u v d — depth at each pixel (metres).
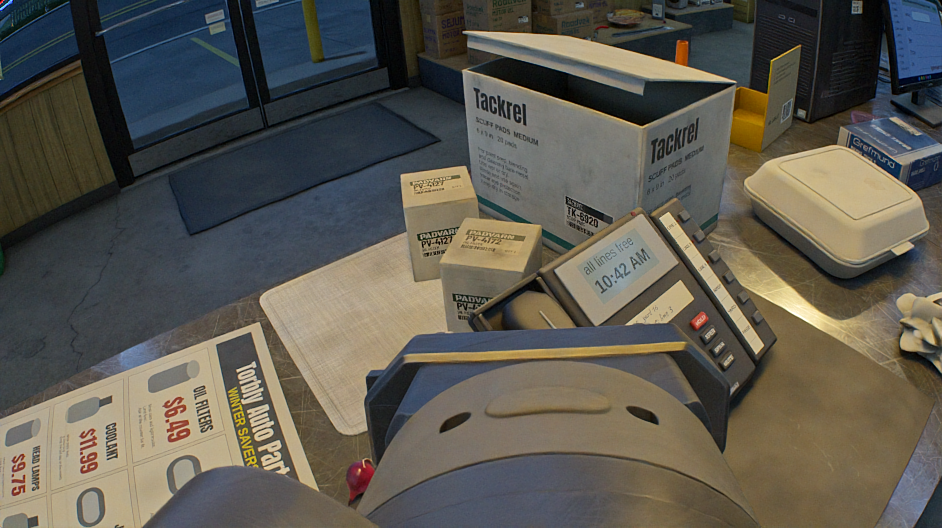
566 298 0.500
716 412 0.183
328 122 3.855
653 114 0.785
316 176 3.221
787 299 0.657
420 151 3.372
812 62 0.984
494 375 0.125
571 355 0.184
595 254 0.526
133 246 2.828
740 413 0.531
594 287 0.511
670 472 0.085
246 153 3.585
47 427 0.561
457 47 3.997
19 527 0.439
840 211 0.652
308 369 0.627
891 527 0.398
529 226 0.622
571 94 0.888
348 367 0.625
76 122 2.999
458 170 0.735
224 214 2.976
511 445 0.092
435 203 0.675
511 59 0.790
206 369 0.632
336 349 0.649
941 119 1.085
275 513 0.066
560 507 0.073
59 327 2.328
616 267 0.528
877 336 0.589
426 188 0.702
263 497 0.068
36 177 2.971
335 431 0.560
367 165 3.261
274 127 3.894
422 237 0.697
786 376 0.560
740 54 4.640
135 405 0.589
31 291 2.588
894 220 0.643
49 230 3.109
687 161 0.656
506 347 0.191
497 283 0.577
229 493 0.067
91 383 0.626
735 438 0.509
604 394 0.110
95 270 2.681
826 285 0.670
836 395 0.529
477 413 0.108
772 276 0.694
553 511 0.072
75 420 0.571
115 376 0.632
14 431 0.554
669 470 0.086
